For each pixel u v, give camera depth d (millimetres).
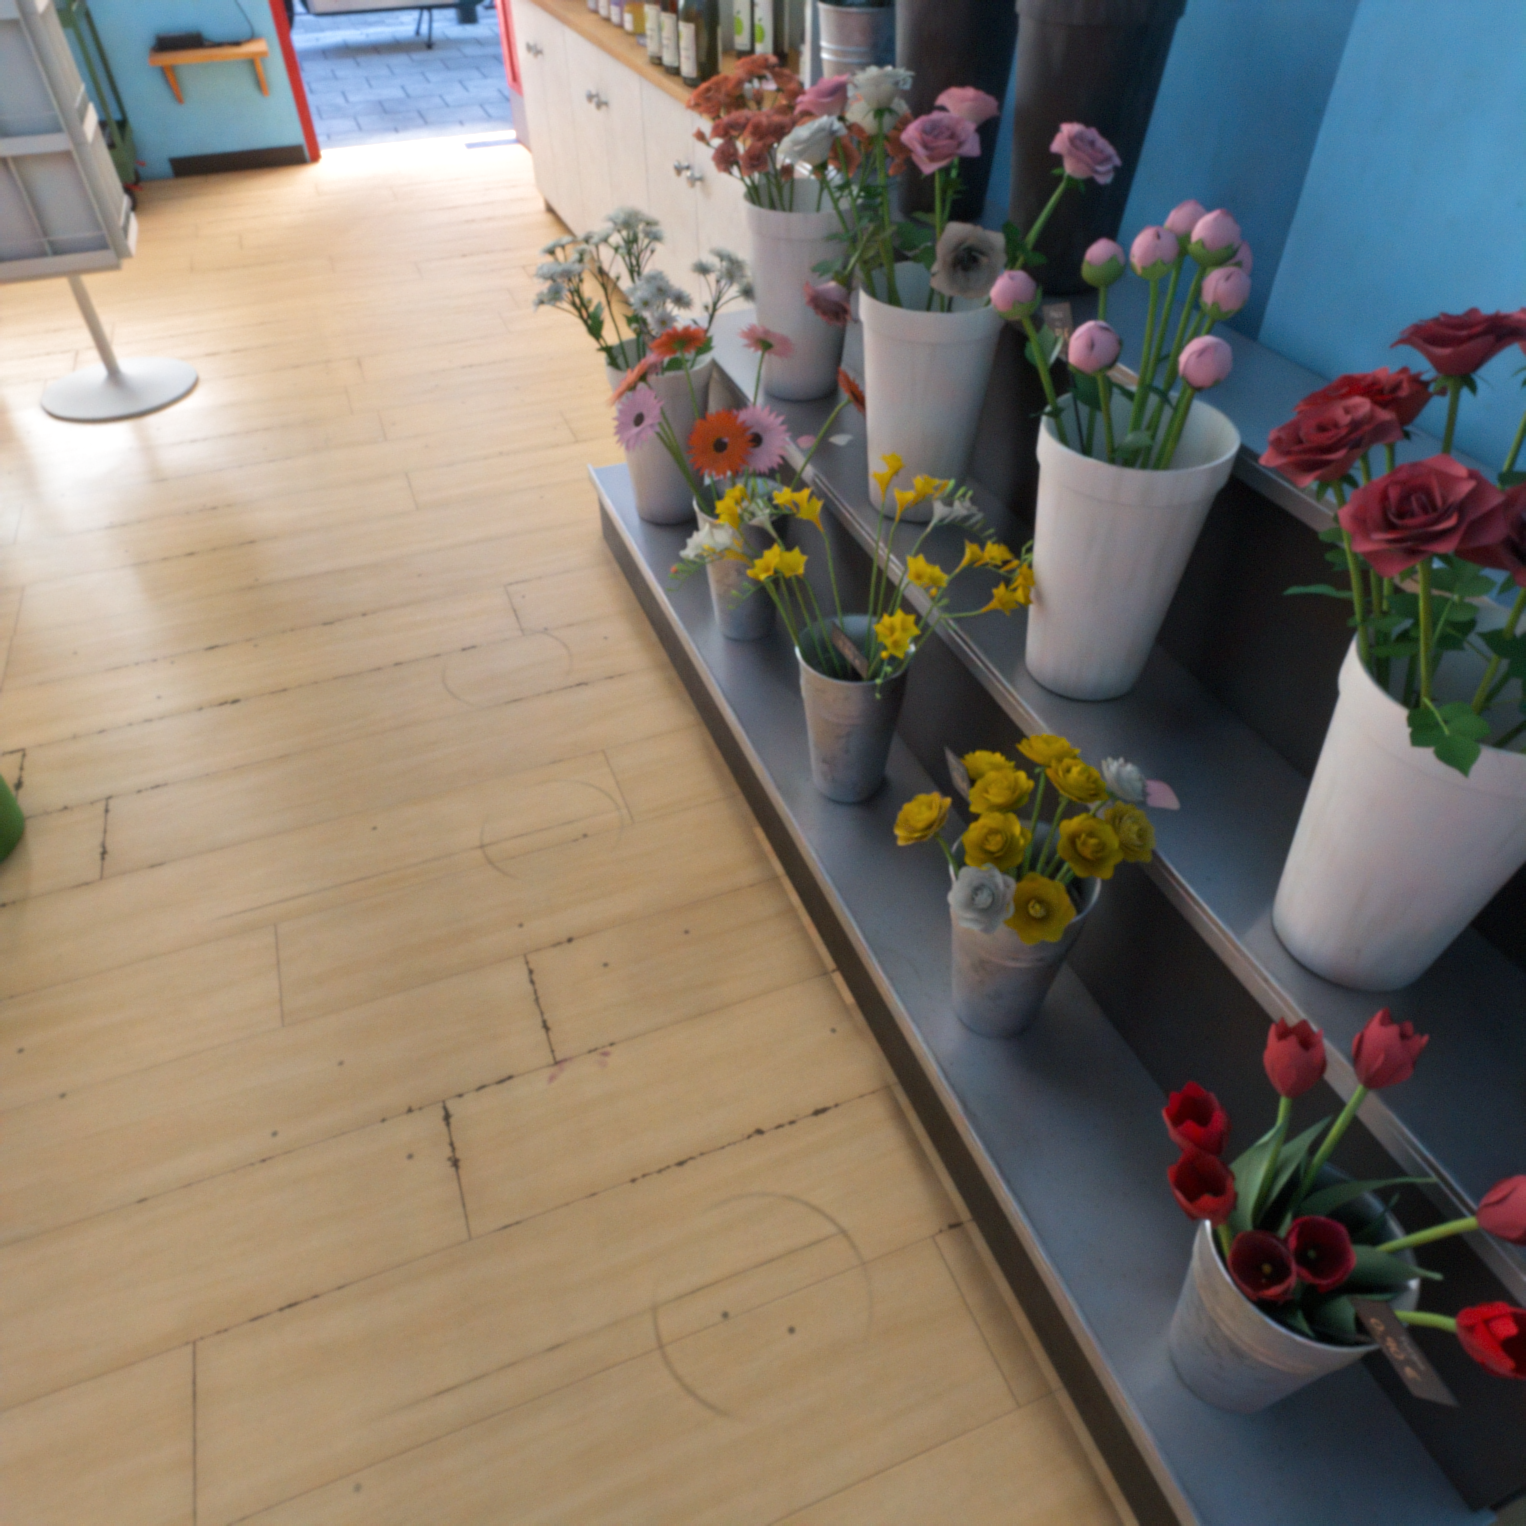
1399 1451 951
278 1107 1385
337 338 3248
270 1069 1426
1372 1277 848
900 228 1327
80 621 2183
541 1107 1380
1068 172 1235
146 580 2291
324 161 4711
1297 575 1111
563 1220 1273
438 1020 1478
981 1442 1100
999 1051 1249
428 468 2640
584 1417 1121
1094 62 1267
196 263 3758
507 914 1613
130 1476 1088
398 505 2510
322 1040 1457
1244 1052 1049
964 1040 1260
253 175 4563
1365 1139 922
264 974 1538
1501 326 723
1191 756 1200
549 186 3872
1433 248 1107
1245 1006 1029
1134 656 1229
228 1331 1187
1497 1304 716
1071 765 1073
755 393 1719
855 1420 1116
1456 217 1076
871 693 1385
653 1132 1353
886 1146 1336
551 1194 1296
